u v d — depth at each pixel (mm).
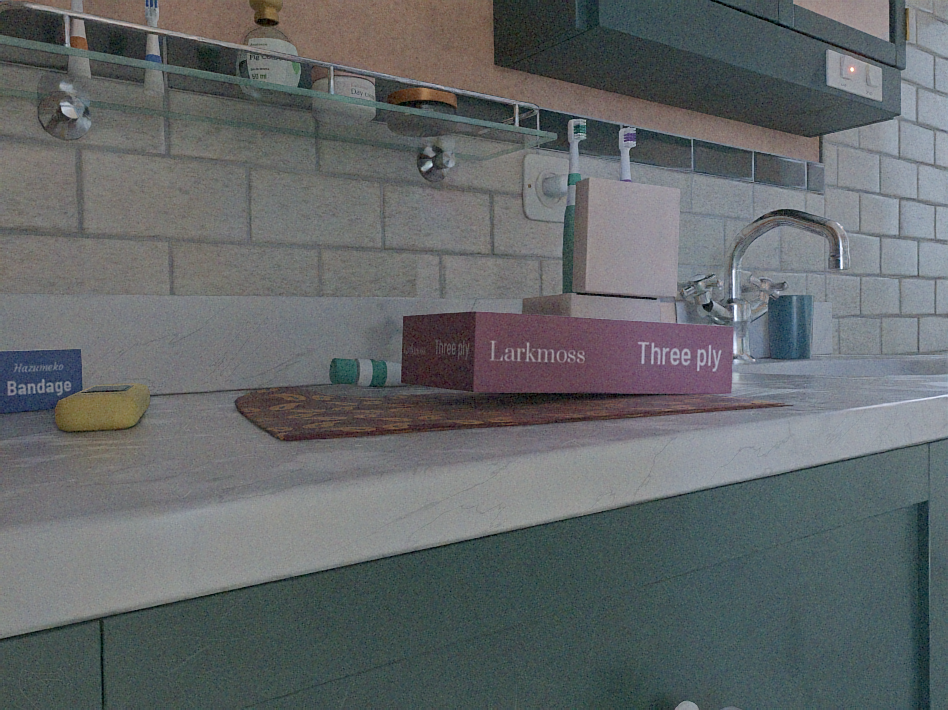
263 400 561
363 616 289
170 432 428
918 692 560
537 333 512
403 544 287
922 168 1628
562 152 1042
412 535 289
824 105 1191
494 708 335
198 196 760
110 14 721
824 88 1123
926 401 527
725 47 989
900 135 1572
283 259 811
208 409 563
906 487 531
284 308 789
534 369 511
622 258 561
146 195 732
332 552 270
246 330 767
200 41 632
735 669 434
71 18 634
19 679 224
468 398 579
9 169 667
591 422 431
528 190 996
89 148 705
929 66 1643
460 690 324
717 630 424
